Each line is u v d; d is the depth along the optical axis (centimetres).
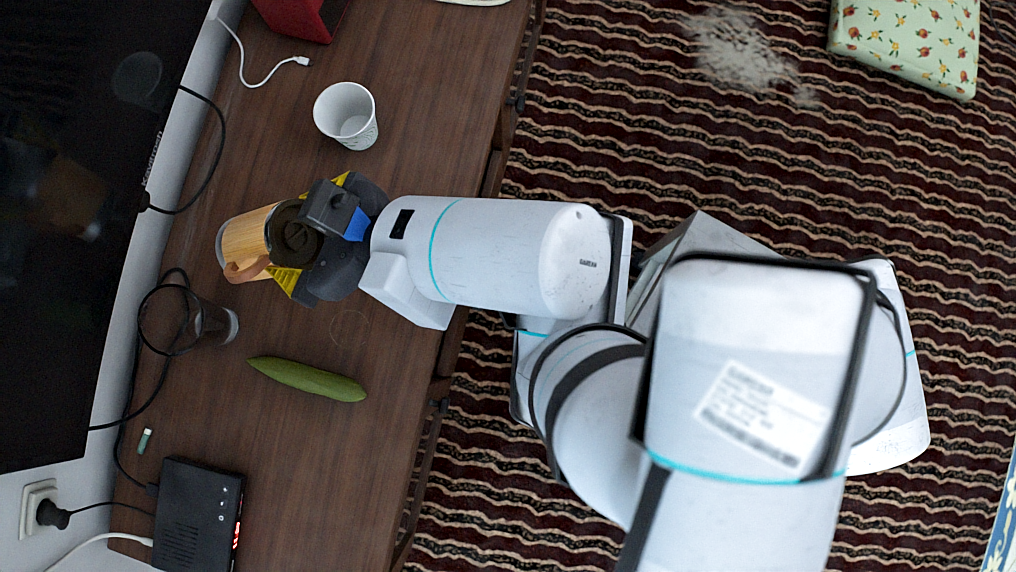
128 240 78.7
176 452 101.7
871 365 38.7
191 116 108.2
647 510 33.9
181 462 98.2
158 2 70.7
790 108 161.3
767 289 30.5
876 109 161.4
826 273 31.7
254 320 104.0
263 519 100.7
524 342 70.8
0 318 57.0
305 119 107.4
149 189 101.0
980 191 159.2
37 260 61.5
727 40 163.1
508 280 60.6
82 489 95.6
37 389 64.9
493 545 150.5
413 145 106.8
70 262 67.4
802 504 30.8
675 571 32.3
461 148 106.8
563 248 58.9
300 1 93.0
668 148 160.1
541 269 58.5
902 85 162.2
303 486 101.3
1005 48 163.8
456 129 107.1
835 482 31.8
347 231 70.1
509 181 159.3
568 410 45.1
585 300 62.2
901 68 157.0
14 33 49.6
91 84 63.3
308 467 101.6
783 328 30.4
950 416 153.1
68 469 91.0
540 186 159.1
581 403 44.4
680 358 33.0
